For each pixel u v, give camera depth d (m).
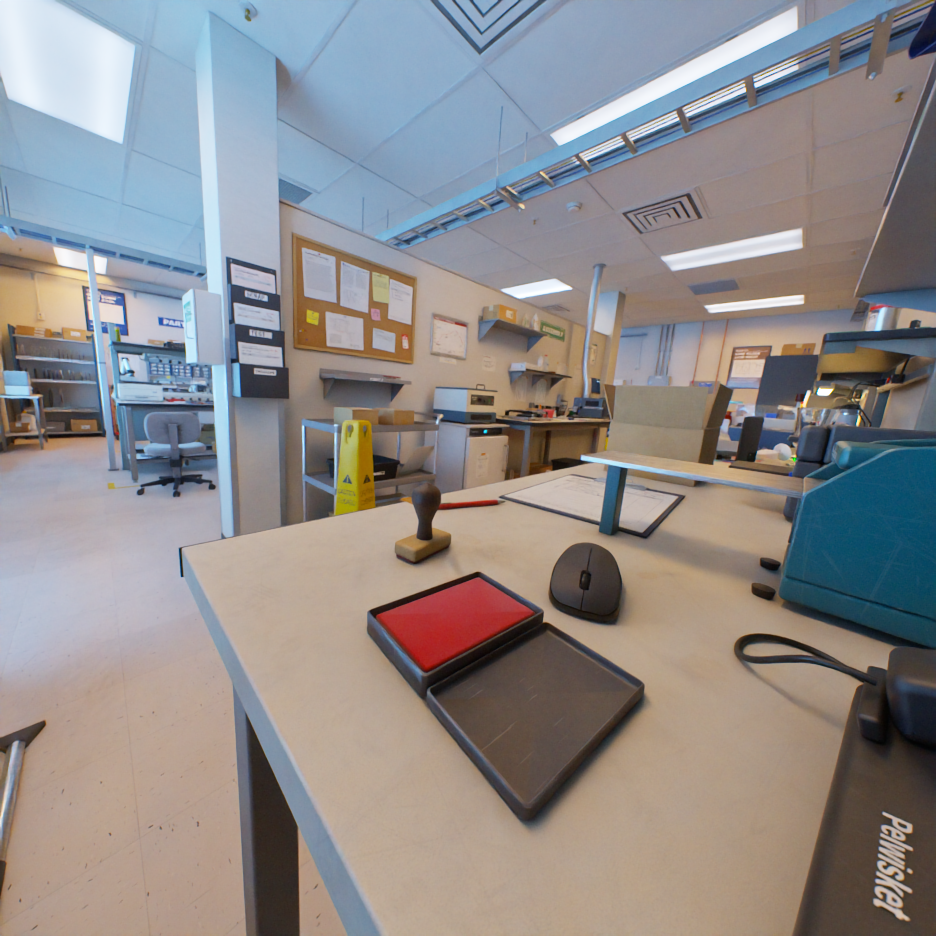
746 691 0.217
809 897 0.112
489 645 0.224
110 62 1.934
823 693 0.219
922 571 0.256
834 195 2.690
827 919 0.105
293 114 2.226
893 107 1.912
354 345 2.498
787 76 1.398
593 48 1.697
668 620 0.285
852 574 0.281
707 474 0.364
